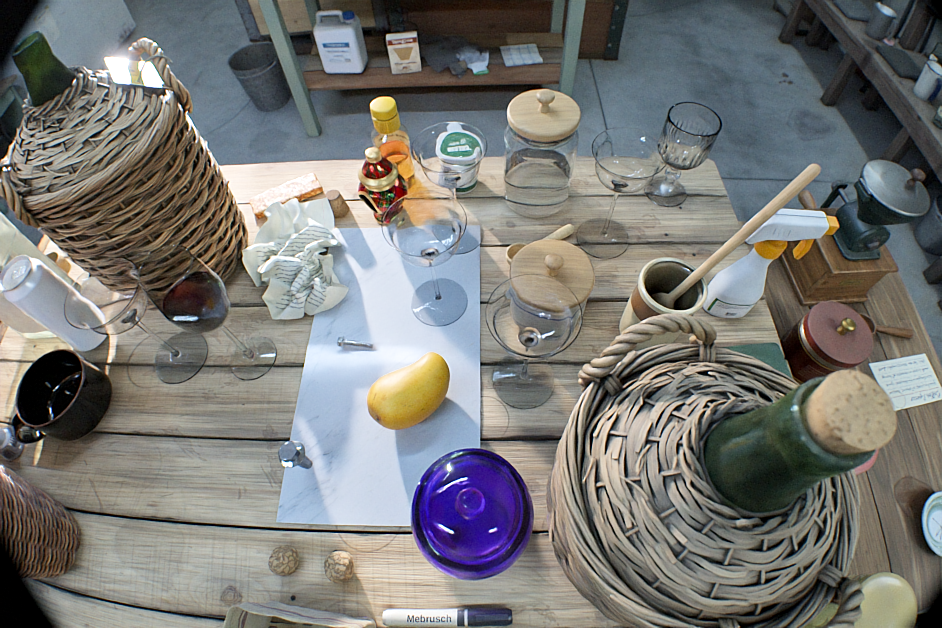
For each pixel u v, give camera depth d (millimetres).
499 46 2141
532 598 476
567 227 714
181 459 554
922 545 545
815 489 267
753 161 2043
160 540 503
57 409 579
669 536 282
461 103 2270
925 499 577
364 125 2197
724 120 2194
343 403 590
